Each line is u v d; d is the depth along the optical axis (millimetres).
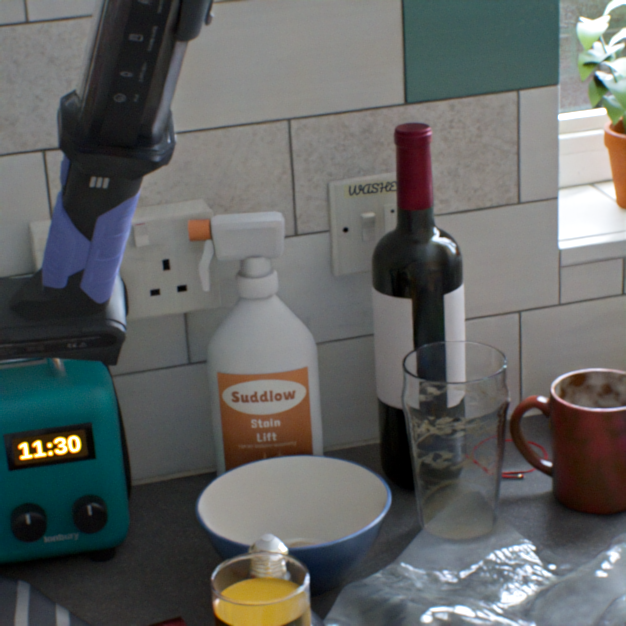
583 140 1604
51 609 1242
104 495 1273
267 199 1367
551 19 1378
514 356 1486
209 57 1311
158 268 1323
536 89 1398
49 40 1272
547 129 1414
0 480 1250
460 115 1387
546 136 1416
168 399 1409
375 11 1334
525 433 1479
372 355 1446
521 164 1419
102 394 1251
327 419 1457
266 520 1307
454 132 1391
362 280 1418
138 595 1259
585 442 1308
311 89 1343
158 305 1335
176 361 1398
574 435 1311
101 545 1291
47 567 1306
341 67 1343
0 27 1259
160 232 1313
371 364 1449
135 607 1244
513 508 1353
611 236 1480
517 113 1405
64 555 1293
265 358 1303
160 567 1296
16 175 1302
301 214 1380
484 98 1388
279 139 1351
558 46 1388
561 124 1602
